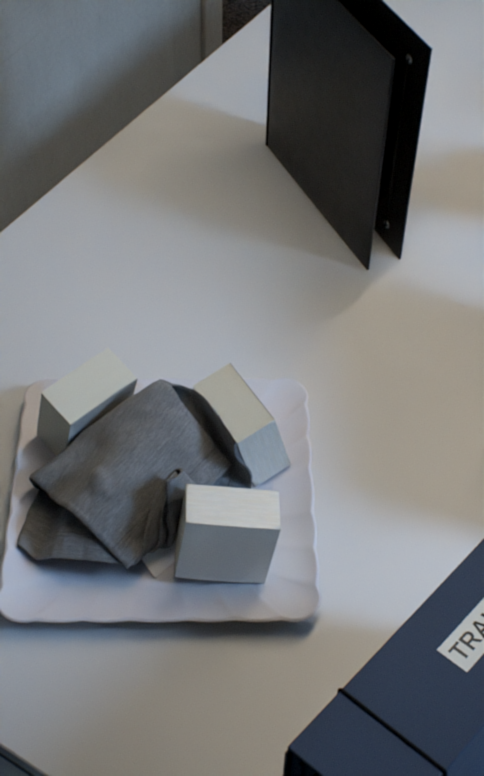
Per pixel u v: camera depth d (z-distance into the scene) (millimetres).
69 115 2065
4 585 1180
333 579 1218
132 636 1173
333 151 1476
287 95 1541
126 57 2152
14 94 1906
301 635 1176
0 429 1334
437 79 1766
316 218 1566
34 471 1279
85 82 2068
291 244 1534
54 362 1399
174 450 1214
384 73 1308
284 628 1181
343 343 1426
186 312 1454
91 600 1185
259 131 1681
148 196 1589
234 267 1505
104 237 1536
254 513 1151
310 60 1452
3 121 1908
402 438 1335
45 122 2010
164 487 1193
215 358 1407
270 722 1118
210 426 1249
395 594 1208
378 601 1202
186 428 1225
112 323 1440
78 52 2015
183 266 1505
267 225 1556
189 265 1506
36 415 1325
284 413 1340
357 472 1304
